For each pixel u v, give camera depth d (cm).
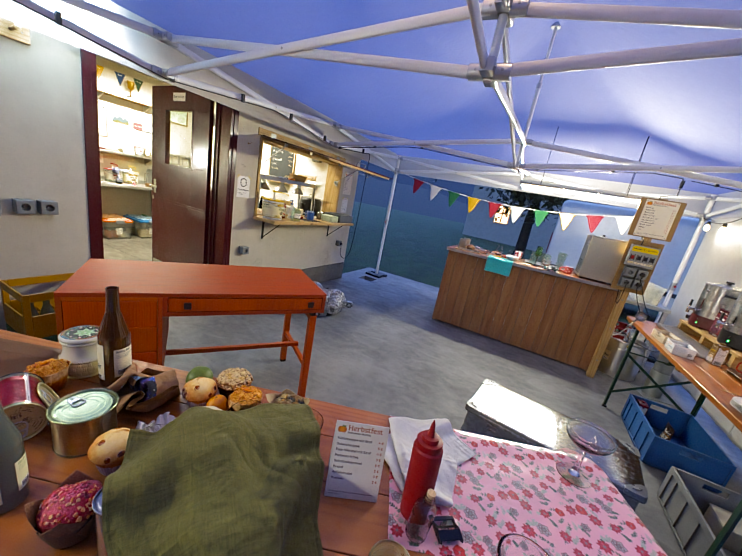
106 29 168.5
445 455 76.2
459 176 484.2
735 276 285.6
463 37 226.2
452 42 229.3
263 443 58.2
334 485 61.0
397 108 333.7
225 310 161.3
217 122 277.6
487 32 228.6
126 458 51.9
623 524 66.3
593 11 96.6
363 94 292.2
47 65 167.9
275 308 173.9
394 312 399.6
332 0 177.8
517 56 277.8
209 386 76.4
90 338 78.2
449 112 363.3
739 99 191.1
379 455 61.2
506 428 161.2
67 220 193.8
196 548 39.8
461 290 377.4
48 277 186.8
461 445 80.5
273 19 187.7
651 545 62.3
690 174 226.6
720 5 140.9
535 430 161.5
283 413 69.1
